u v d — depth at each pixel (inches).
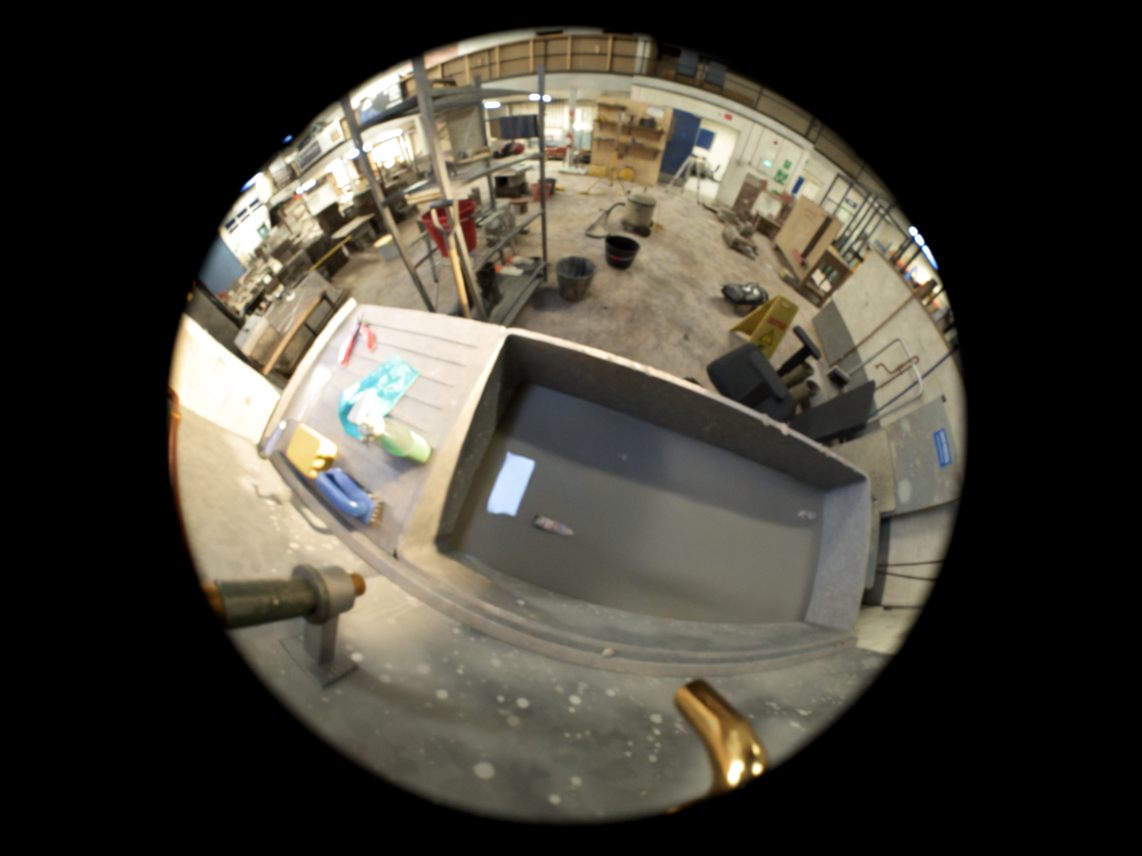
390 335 19.65
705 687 2.47
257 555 4.25
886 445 29.94
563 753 3.36
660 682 8.81
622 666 9.89
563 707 6.04
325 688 2.06
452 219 25.09
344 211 91.95
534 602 15.19
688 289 74.21
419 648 6.80
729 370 37.26
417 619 8.93
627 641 11.93
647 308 68.22
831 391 49.03
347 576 4.75
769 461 22.92
